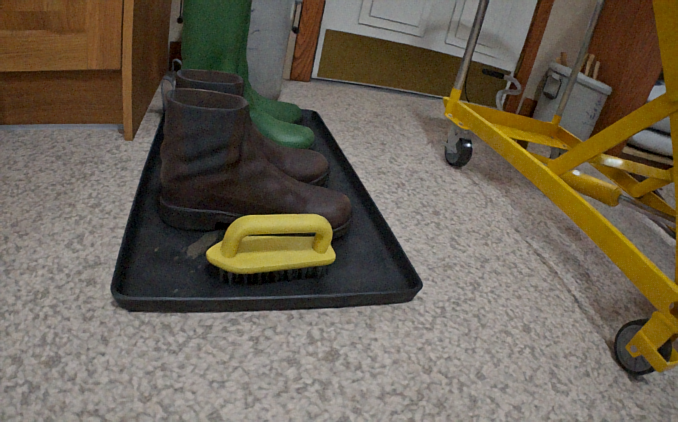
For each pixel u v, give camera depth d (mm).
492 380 411
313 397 362
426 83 1463
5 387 278
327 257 485
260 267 449
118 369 336
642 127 444
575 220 560
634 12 1228
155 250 484
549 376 424
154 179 624
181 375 351
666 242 867
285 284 482
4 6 511
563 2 1342
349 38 1293
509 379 414
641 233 874
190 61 645
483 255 629
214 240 525
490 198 826
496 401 385
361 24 1271
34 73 645
